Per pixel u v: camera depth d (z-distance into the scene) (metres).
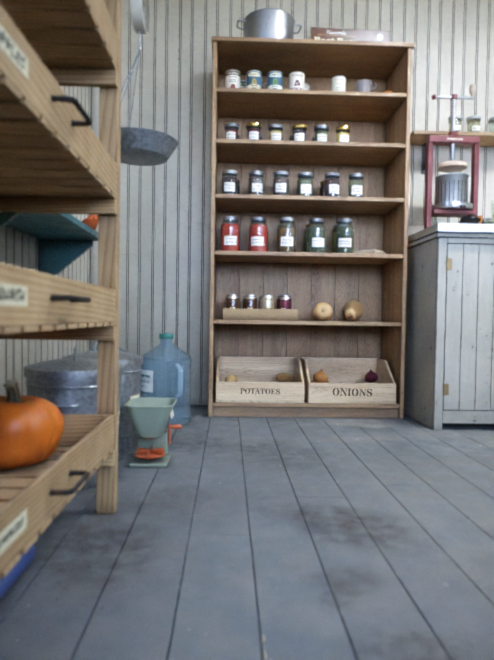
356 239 2.817
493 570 1.003
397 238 2.585
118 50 1.227
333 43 2.441
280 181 2.520
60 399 1.397
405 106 2.495
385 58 2.570
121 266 2.799
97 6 1.034
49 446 1.080
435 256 2.279
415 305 2.514
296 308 2.817
